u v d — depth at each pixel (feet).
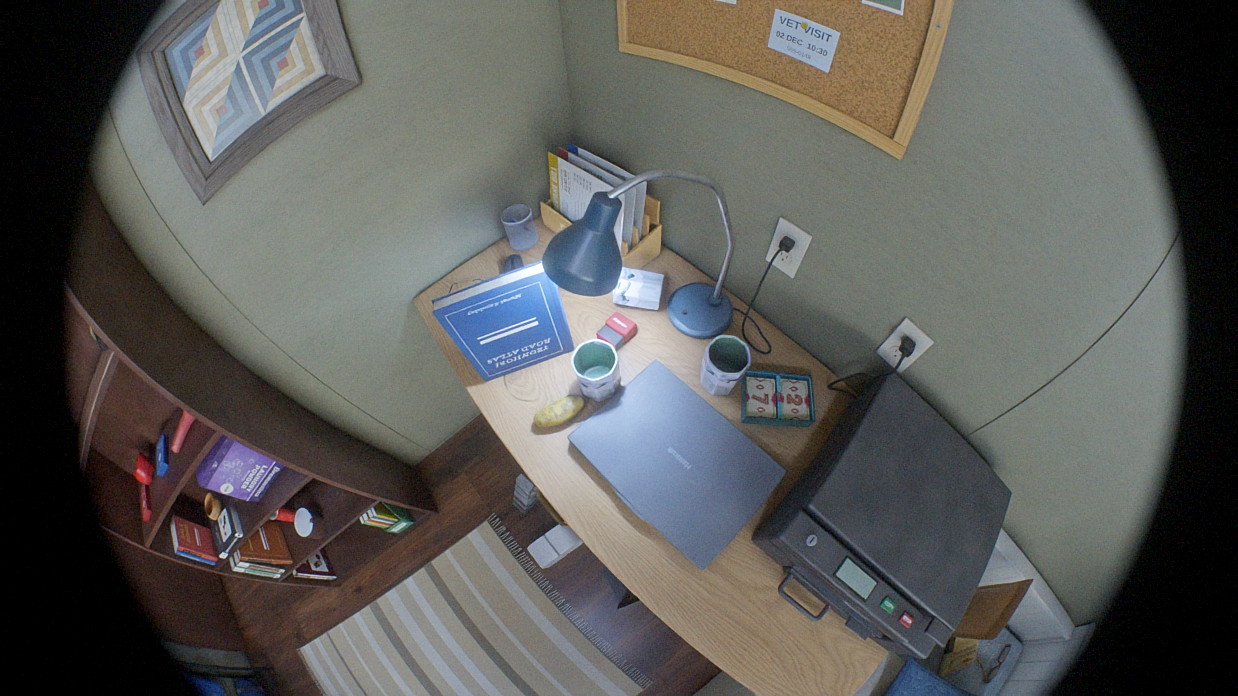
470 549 3.685
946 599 0.925
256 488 1.717
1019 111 0.571
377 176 2.012
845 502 1.349
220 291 1.383
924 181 1.143
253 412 1.623
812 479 1.620
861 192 1.456
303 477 1.969
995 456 1.346
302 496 2.737
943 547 1.102
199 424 1.155
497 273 2.933
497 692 2.560
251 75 0.858
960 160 0.937
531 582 3.485
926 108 0.933
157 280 0.847
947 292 1.317
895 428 1.520
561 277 1.617
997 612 0.928
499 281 1.785
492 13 1.760
